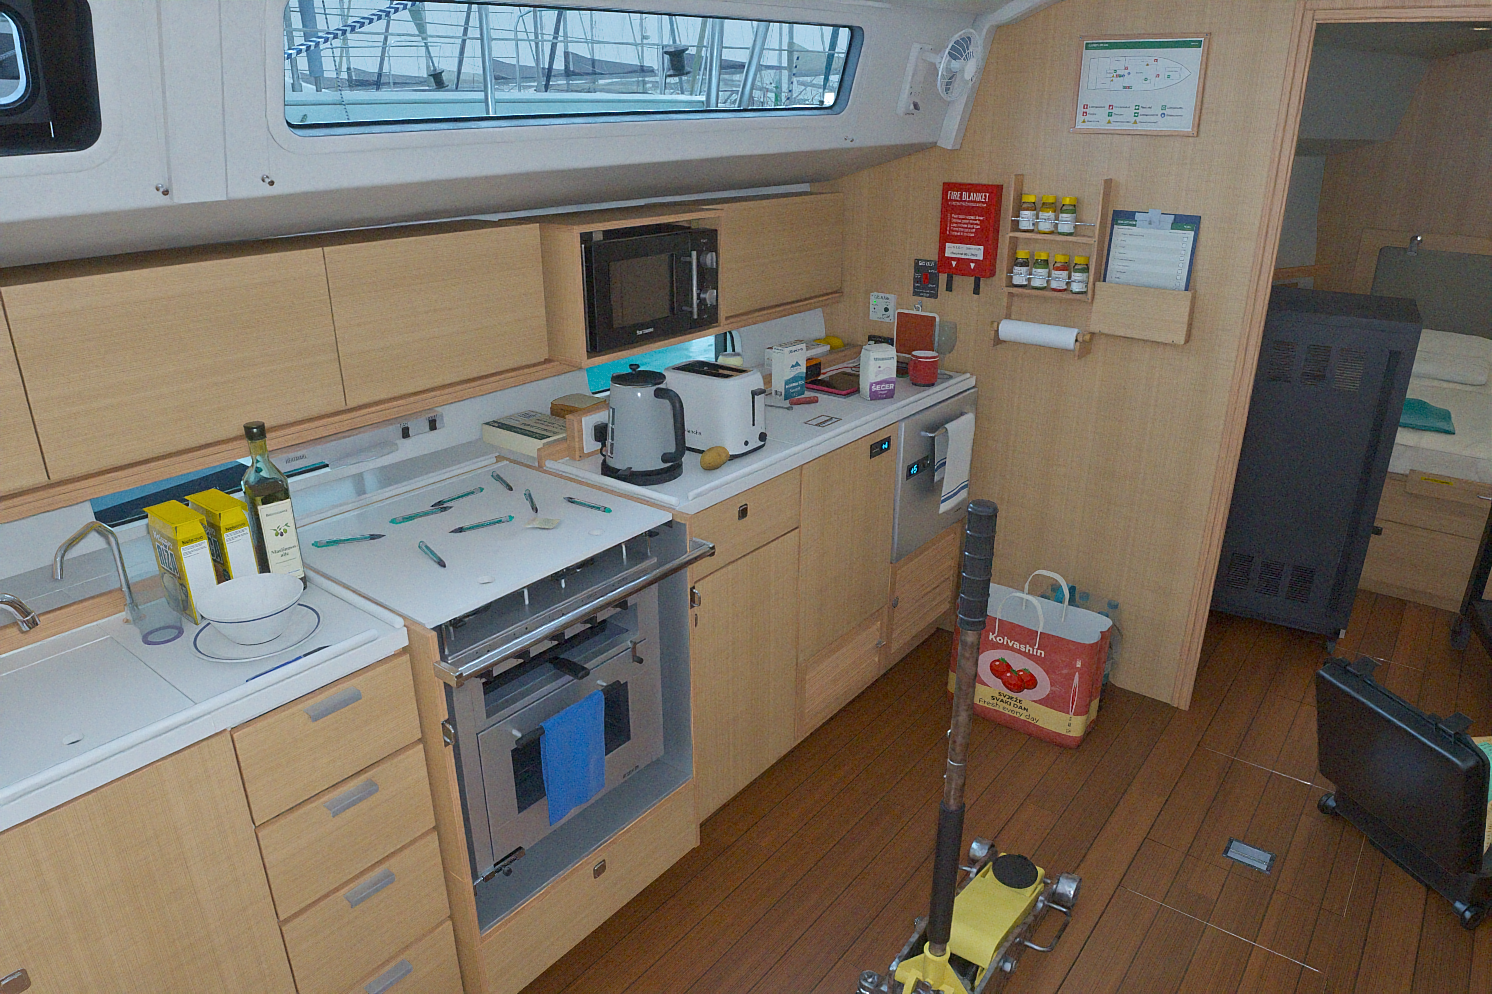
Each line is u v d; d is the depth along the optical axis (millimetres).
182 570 1459
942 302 2992
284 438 1791
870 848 2337
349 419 1876
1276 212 2350
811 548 2425
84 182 1274
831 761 2657
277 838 1397
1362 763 2162
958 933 1897
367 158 1558
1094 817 2437
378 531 1846
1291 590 3183
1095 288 2643
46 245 1404
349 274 1816
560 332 2238
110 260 1657
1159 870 2259
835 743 2734
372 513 1930
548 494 2030
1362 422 2919
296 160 1475
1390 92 4634
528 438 2229
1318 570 3119
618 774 2000
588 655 1879
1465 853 1972
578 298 2169
